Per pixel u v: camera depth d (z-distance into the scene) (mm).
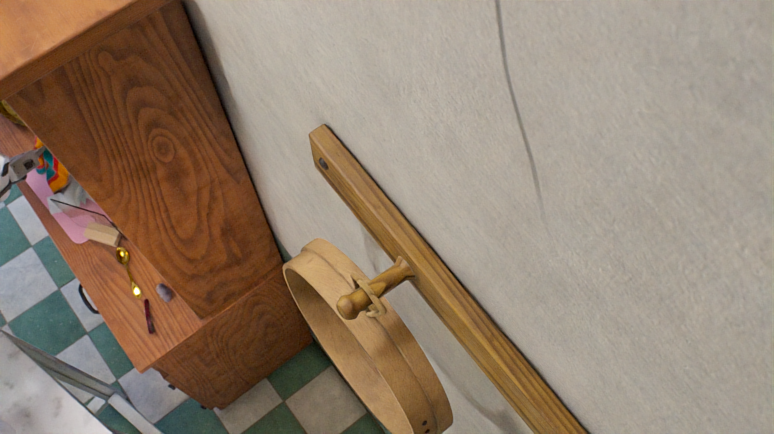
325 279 736
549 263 459
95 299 1768
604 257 393
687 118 273
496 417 860
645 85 281
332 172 707
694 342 367
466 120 436
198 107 1098
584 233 395
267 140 1027
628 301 400
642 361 432
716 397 383
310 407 2496
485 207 493
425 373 712
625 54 280
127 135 1040
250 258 1658
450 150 484
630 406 491
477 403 902
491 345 622
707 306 337
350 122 639
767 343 315
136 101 997
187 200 1284
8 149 1918
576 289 449
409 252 654
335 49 557
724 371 360
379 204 670
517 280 526
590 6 281
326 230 1063
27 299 2637
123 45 902
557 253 440
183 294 1572
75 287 2654
